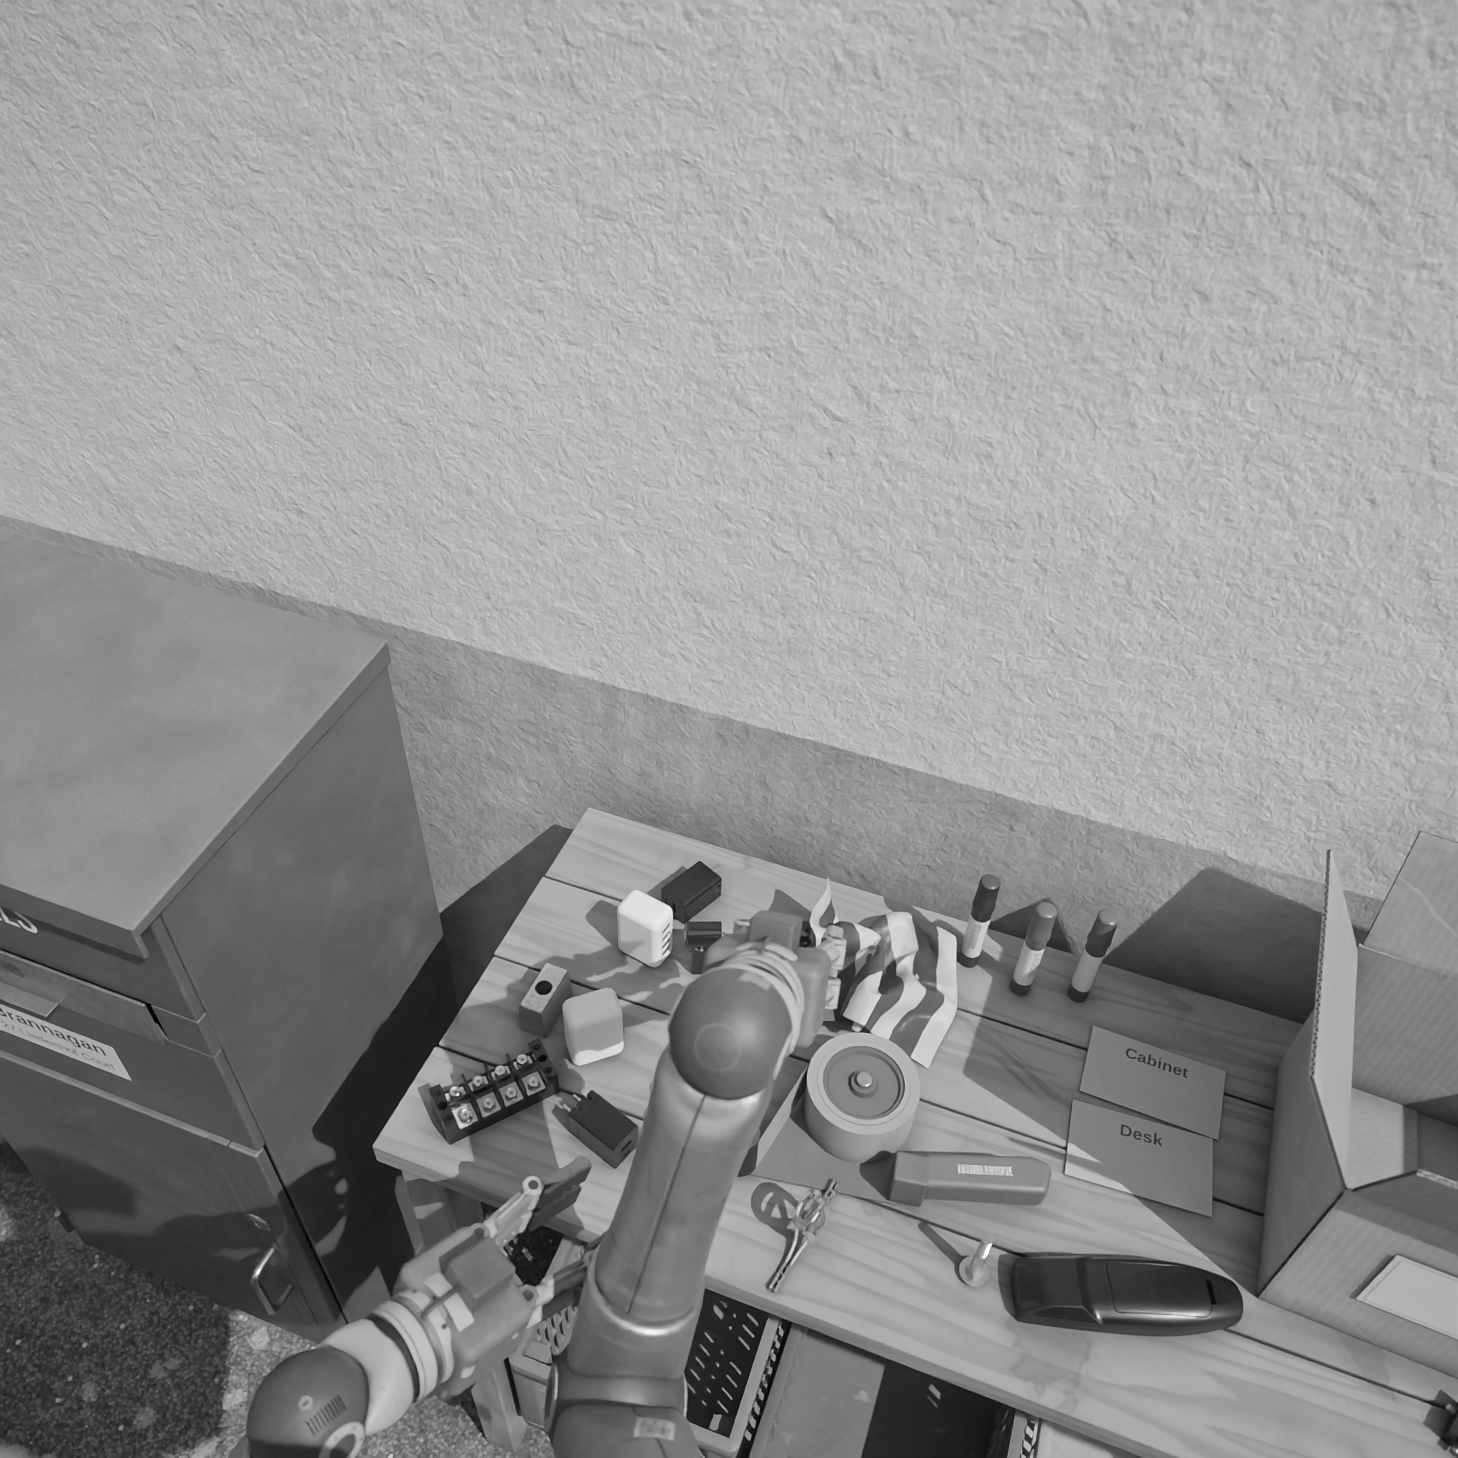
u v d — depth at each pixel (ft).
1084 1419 2.976
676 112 2.784
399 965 4.598
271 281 3.484
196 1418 5.228
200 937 3.353
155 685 3.651
